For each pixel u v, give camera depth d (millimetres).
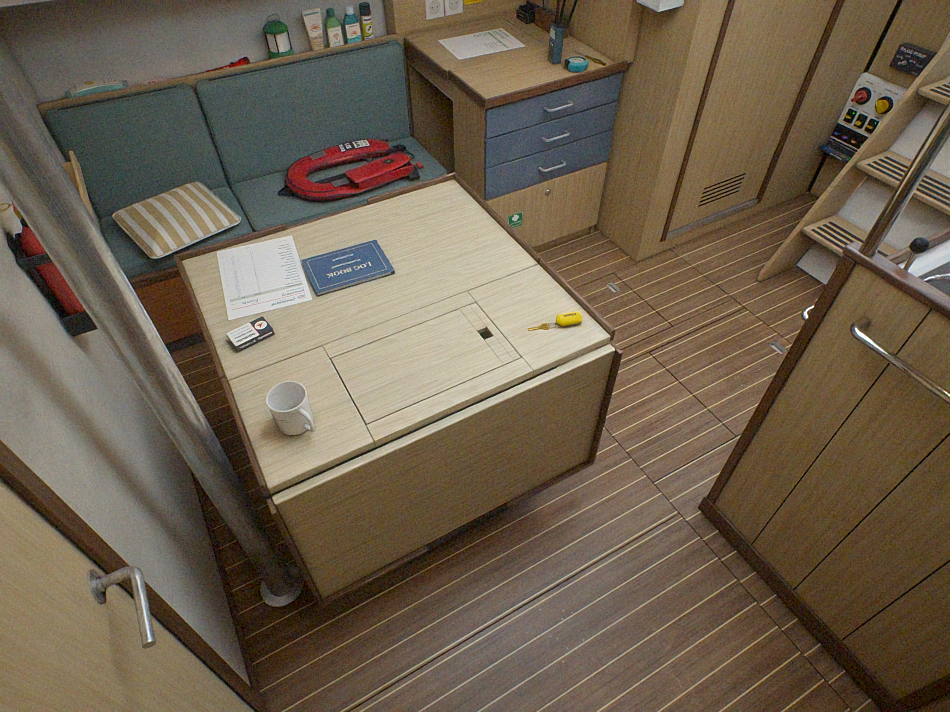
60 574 755
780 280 2713
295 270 1657
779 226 2981
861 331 1185
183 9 2205
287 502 1225
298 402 1321
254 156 2477
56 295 1194
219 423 2199
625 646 1685
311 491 1241
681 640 1695
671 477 2040
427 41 2512
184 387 1122
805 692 1612
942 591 1301
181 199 2221
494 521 1934
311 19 2363
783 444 1537
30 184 773
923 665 1420
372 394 1365
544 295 1586
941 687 1393
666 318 2554
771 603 1764
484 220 1812
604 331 1496
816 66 2517
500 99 2159
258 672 1646
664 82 2270
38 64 2109
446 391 1369
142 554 1111
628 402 2255
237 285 1616
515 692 1609
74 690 676
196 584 1426
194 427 1176
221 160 2432
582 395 1560
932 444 1194
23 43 2056
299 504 1250
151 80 2261
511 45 2478
